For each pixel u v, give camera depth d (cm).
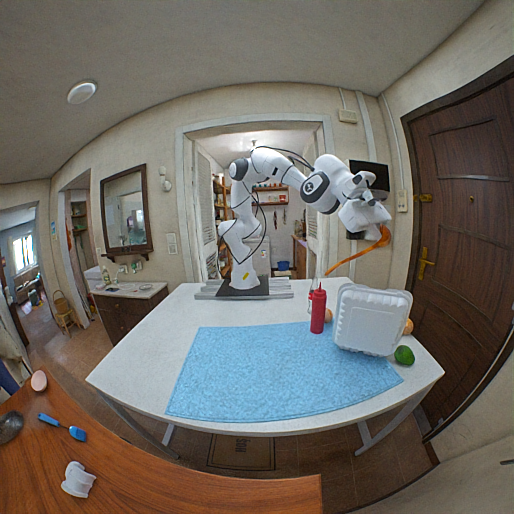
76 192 192.1
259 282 106.6
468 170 32.1
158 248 136.4
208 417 31.4
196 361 50.9
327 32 27.6
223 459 60.6
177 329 68.9
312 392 37.6
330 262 129.9
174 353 54.4
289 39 43.9
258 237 364.2
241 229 93.3
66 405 11.7
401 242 112.6
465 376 24.5
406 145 83.0
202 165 157.4
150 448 55.3
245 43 49.8
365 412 27.6
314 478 10.9
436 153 56.1
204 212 163.8
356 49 36.3
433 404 41.8
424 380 27.9
